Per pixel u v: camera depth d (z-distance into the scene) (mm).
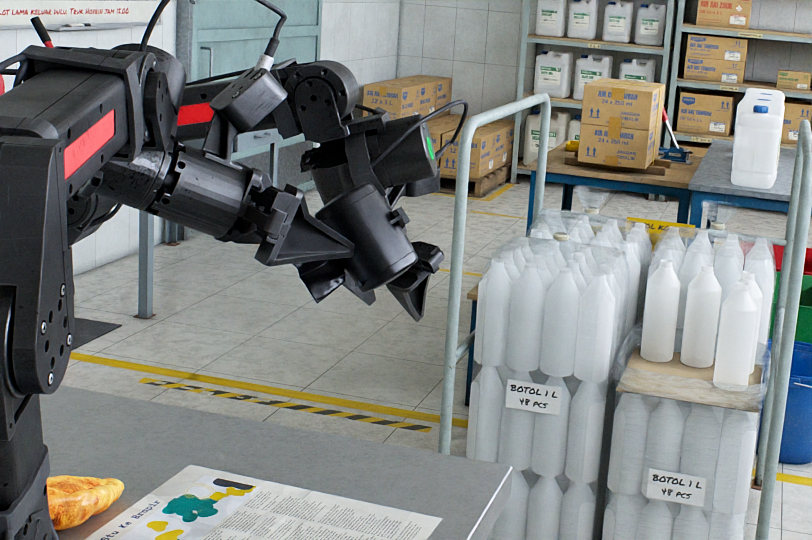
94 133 599
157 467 1157
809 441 3300
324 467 1190
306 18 6433
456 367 3913
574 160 4222
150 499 1085
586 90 4083
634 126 4065
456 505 1130
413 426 3367
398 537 1054
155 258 4986
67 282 506
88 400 1313
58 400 1305
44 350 477
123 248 4950
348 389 3622
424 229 6008
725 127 7259
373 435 3278
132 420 1268
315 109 963
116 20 4671
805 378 3212
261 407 3414
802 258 2203
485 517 1124
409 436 3292
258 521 1061
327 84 963
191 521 1050
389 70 8052
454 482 1181
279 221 739
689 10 7633
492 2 7956
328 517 1081
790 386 3217
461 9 8017
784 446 3301
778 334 2797
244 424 1284
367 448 1247
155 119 699
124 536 1012
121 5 4693
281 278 4839
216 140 792
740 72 7181
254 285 4700
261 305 4433
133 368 3639
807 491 3141
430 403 3562
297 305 4473
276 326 4191
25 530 516
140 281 4123
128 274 4703
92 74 646
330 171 978
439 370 3869
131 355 3759
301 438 1259
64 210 495
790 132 7173
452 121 7658
